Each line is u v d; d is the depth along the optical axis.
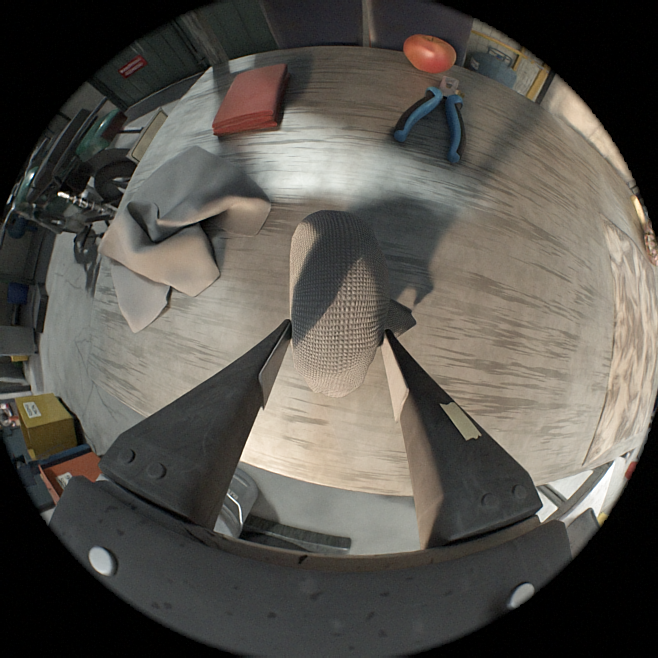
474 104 0.163
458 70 0.166
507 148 0.159
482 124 0.163
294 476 0.173
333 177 0.179
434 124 0.169
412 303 0.168
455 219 0.166
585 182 0.140
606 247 0.136
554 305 0.151
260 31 0.805
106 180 0.548
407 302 0.169
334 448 0.171
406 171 0.172
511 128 0.157
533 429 0.149
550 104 0.145
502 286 0.160
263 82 0.169
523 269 0.157
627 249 0.123
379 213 0.173
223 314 0.185
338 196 0.177
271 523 0.972
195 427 0.052
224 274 0.186
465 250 0.164
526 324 0.156
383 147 0.175
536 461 0.146
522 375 0.154
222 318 0.185
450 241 0.166
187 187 0.194
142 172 0.210
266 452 0.177
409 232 0.170
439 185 0.168
